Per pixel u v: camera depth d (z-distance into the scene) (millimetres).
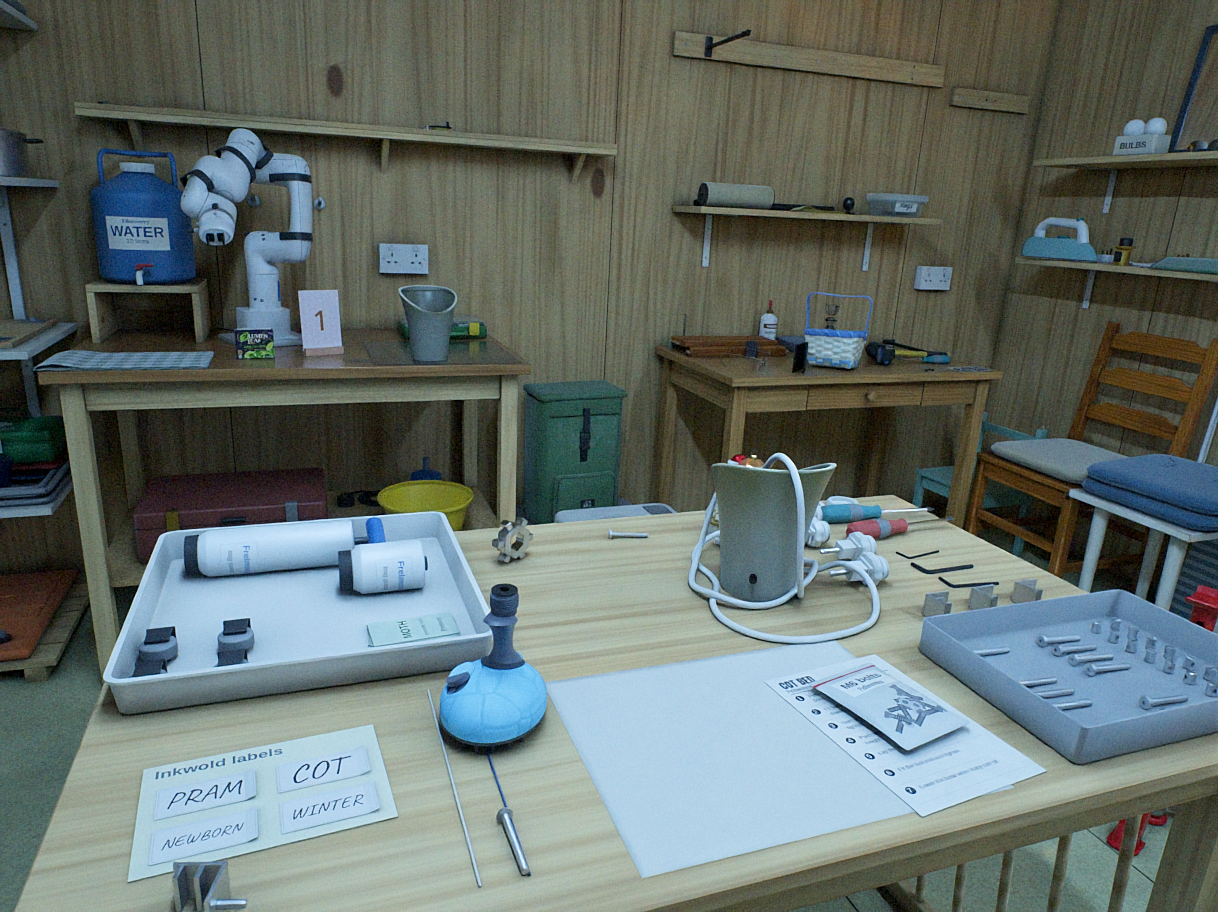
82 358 1891
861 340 2599
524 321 2763
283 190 2408
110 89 2201
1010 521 3012
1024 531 2733
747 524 971
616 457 2722
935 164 3127
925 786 688
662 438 2973
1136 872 1610
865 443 3395
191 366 1880
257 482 2311
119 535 2250
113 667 732
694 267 2915
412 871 576
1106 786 701
